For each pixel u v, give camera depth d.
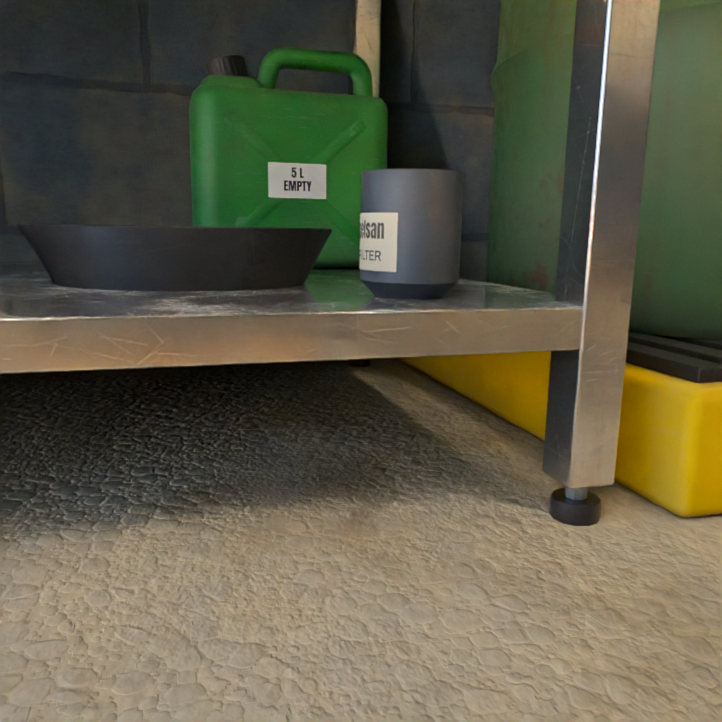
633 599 0.381
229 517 0.481
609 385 0.456
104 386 0.871
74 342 0.355
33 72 0.881
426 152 1.053
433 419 0.741
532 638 0.343
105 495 0.517
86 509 0.491
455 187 0.457
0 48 0.866
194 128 0.760
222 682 0.306
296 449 0.633
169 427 0.696
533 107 0.716
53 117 0.898
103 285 0.502
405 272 0.456
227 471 0.573
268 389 0.868
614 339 0.449
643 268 0.631
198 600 0.373
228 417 0.737
